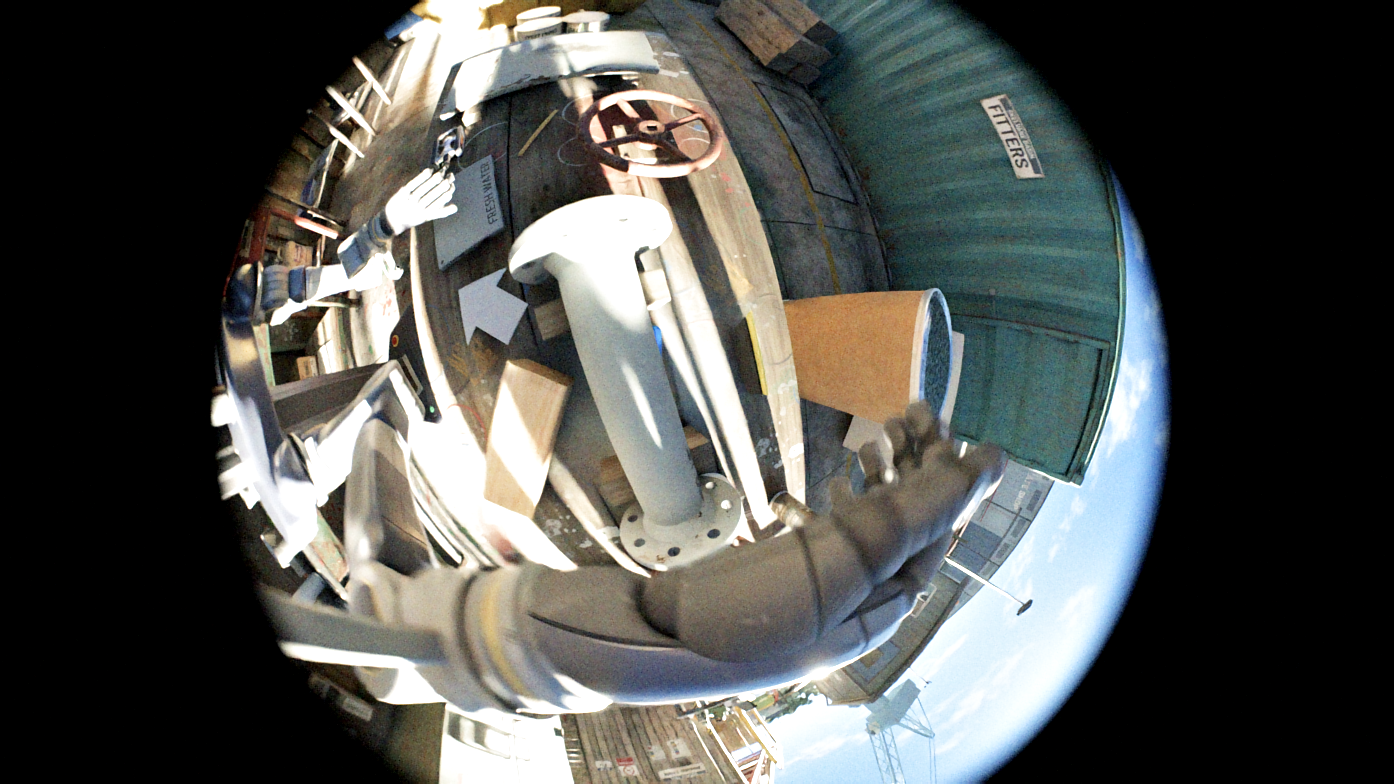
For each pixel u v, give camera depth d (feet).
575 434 1.246
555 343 1.120
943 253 3.515
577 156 0.863
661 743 4.186
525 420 0.878
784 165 3.763
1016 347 2.190
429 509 2.668
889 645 7.012
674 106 0.907
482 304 0.912
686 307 1.320
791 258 4.304
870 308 2.324
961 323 3.753
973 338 3.535
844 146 4.114
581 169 0.904
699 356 1.403
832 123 3.711
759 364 1.321
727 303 1.398
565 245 0.620
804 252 4.387
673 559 0.891
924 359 1.714
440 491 2.773
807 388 3.542
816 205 4.260
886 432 0.331
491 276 0.895
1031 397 1.884
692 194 1.166
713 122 0.827
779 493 1.882
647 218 0.646
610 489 1.101
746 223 1.322
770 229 4.012
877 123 2.493
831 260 4.692
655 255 1.195
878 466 0.337
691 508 1.016
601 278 0.702
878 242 5.311
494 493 0.868
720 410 1.528
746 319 1.270
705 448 1.232
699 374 1.426
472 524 3.112
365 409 0.320
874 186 4.309
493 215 0.766
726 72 2.443
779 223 4.047
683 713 3.642
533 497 0.941
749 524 1.861
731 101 2.880
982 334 3.210
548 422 0.913
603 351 0.768
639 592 0.165
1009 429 2.732
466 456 1.023
